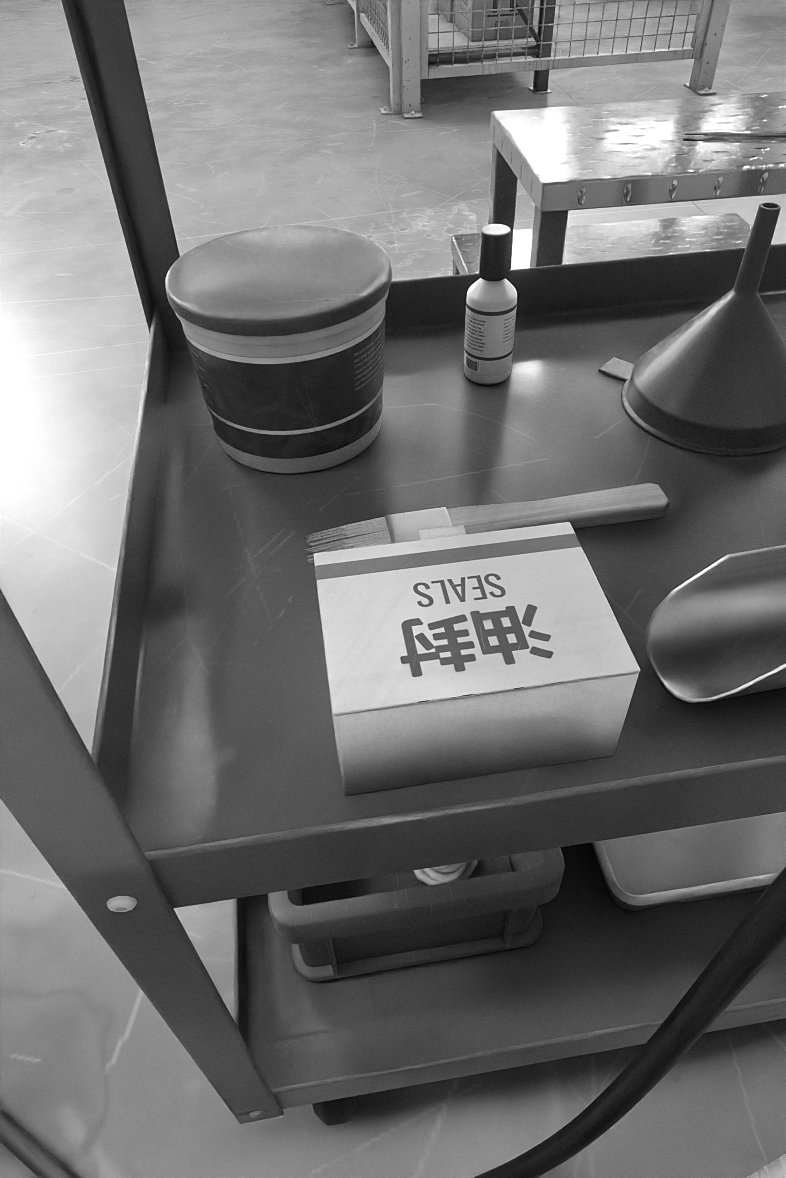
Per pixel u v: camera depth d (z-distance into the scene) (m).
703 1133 0.646
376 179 2.267
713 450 0.499
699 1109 0.658
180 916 0.786
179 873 0.290
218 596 0.426
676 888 0.637
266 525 0.466
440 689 0.302
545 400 0.551
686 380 0.497
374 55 3.339
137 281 0.549
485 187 2.193
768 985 0.585
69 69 3.339
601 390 0.557
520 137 0.901
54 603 1.101
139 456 0.456
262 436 0.478
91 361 1.578
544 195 0.805
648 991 0.584
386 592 0.340
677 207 2.046
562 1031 0.568
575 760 0.345
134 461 0.447
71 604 1.099
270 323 0.417
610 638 0.317
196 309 0.427
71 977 0.749
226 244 0.492
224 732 0.363
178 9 4.225
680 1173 0.628
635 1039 0.550
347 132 2.591
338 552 0.359
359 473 0.499
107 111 0.500
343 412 0.476
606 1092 0.466
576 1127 0.506
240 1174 0.637
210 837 0.327
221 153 2.480
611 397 0.551
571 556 0.352
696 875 0.644
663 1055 0.396
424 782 0.340
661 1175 0.628
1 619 0.184
